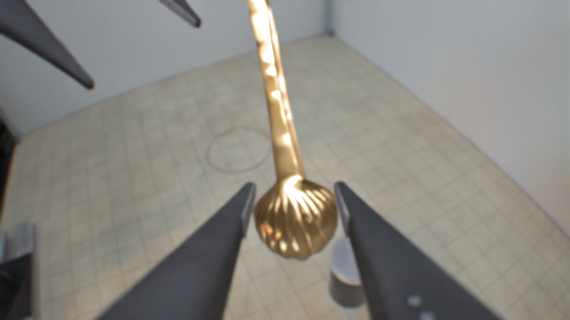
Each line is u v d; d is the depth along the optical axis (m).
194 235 0.109
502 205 0.576
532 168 0.559
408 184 0.623
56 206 0.614
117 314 0.068
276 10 0.946
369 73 0.893
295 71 0.910
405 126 0.738
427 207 0.585
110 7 0.720
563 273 0.466
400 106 0.788
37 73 0.719
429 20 0.672
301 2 0.963
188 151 0.709
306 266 0.519
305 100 0.815
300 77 0.888
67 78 0.775
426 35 0.700
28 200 0.626
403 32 0.765
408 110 0.777
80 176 0.671
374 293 0.083
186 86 0.887
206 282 0.084
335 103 0.803
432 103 0.771
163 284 0.082
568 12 0.388
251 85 0.871
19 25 0.153
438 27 0.657
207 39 0.910
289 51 0.992
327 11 1.002
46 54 0.155
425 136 0.713
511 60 0.523
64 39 0.707
